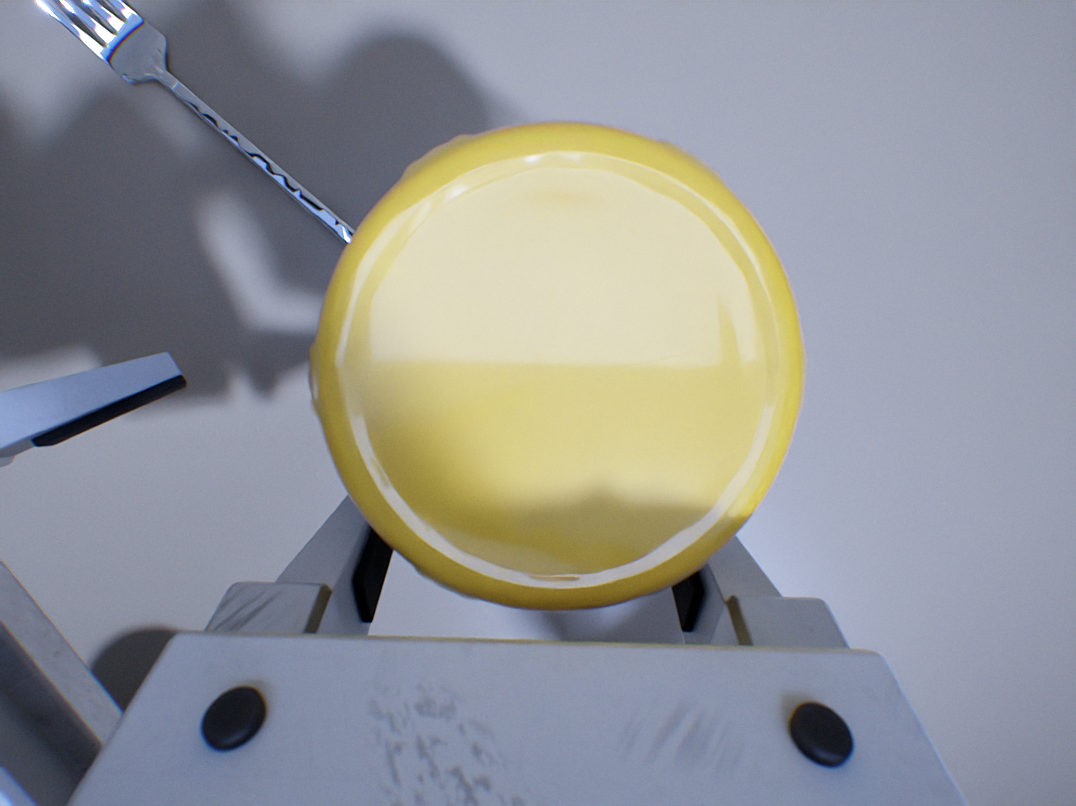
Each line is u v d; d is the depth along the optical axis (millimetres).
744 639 82
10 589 113
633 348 78
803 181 269
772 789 53
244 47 248
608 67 257
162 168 252
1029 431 292
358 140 255
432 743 56
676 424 80
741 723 59
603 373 78
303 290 262
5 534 268
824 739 56
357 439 77
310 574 94
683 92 261
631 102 260
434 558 79
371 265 74
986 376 287
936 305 281
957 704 310
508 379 78
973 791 318
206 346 263
